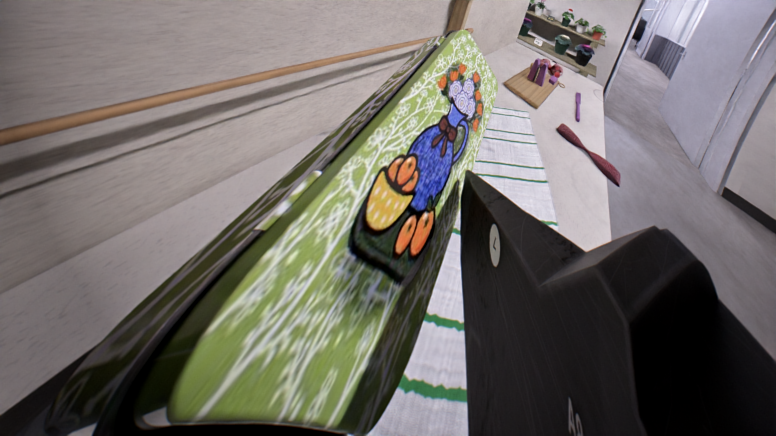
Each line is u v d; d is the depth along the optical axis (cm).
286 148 39.1
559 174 48.7
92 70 24.1
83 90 24.3
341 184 5.7
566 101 79.8
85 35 23.2
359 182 6.0
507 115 60.6
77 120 21.1
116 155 27.2
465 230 7.7
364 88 46.0
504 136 53.0
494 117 58.1
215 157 33.1
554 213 41.0
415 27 50.3
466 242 7.4
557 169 49.7
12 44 22.0
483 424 5.5
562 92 85.6
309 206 5.2
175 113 28.1
